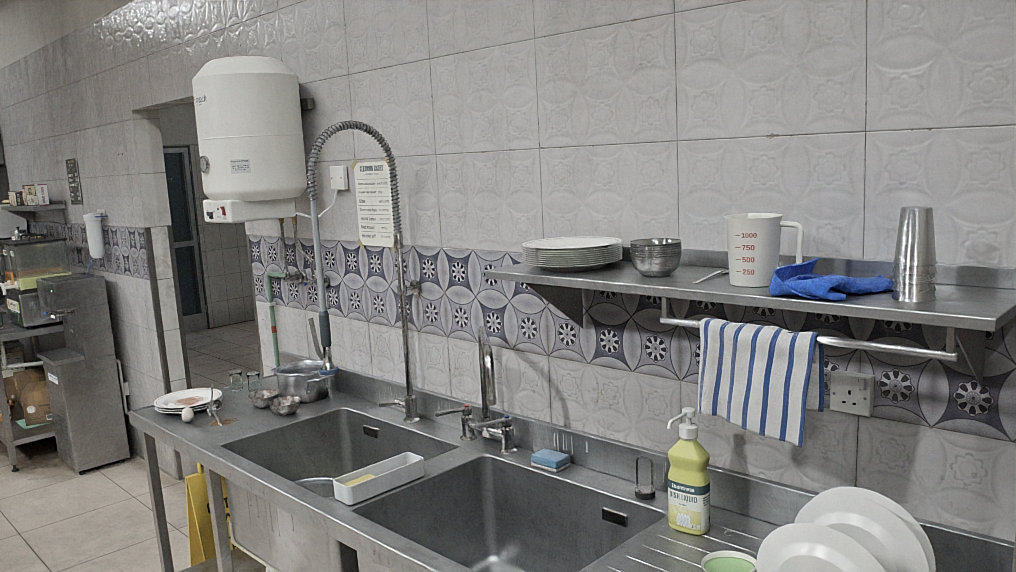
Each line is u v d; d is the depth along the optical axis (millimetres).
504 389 2464
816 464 1767
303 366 3134
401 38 2547
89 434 4736
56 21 4916
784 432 1494
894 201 1560
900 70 1512
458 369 2607
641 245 1734
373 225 2802
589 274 1850
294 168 2862
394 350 2845
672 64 1866
